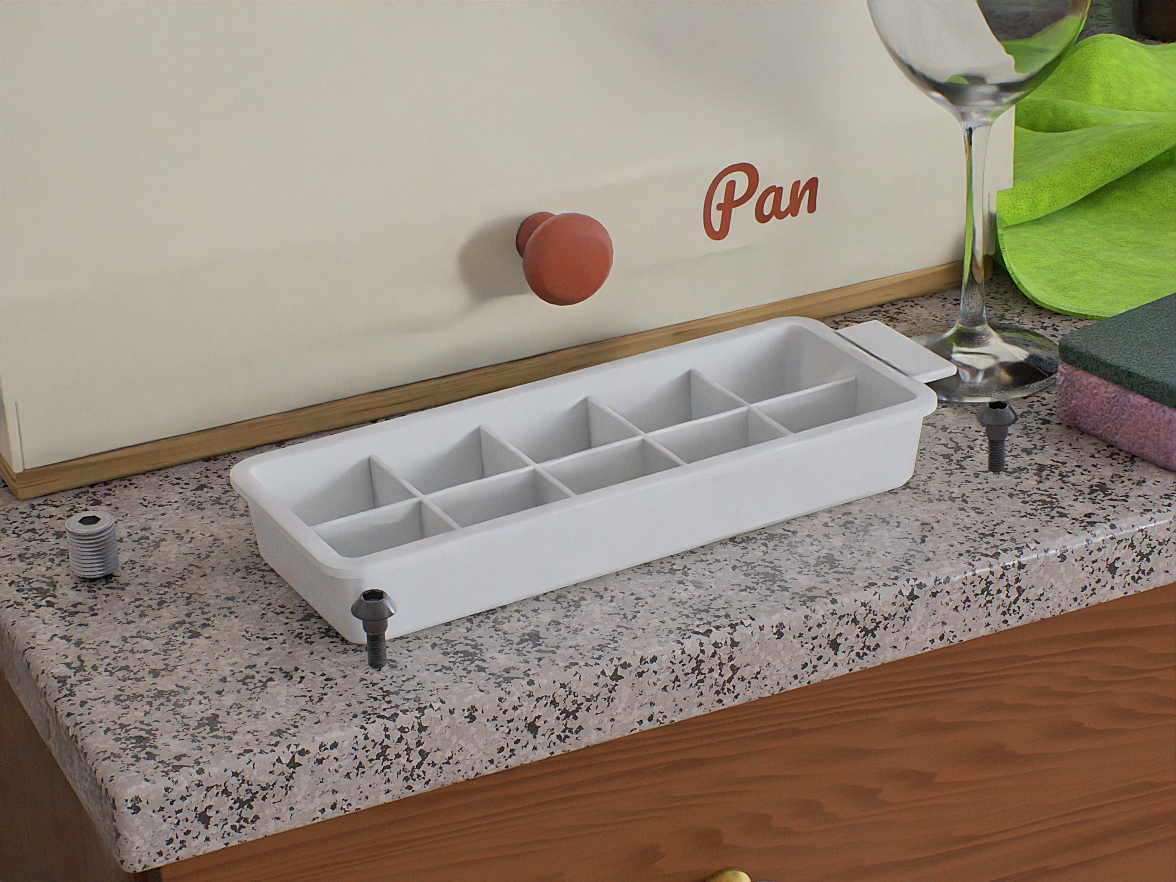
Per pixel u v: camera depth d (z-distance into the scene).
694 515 0.982
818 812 1.014
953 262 1.179
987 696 1.027
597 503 0.954
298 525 0.944
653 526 0.975
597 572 0.973
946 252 1.174
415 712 0.905
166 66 1.053
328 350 1.071
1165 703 1.066
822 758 1.006
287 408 1.073
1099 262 1.198
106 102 1.041
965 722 1.028
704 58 1.116
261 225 1.038
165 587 0.982
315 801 0.898
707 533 0.989
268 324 1.047
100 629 0.958
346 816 0.930
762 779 0.998
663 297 1.124
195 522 1.024
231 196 1.039
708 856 1.001
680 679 0.941
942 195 1.152
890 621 0.969
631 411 1.052
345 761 0.897
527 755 0.926
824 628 0.958
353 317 1.061
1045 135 1.293
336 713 0.905
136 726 0.902
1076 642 1.036
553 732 0.927
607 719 0.934
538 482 0.991
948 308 1.167
